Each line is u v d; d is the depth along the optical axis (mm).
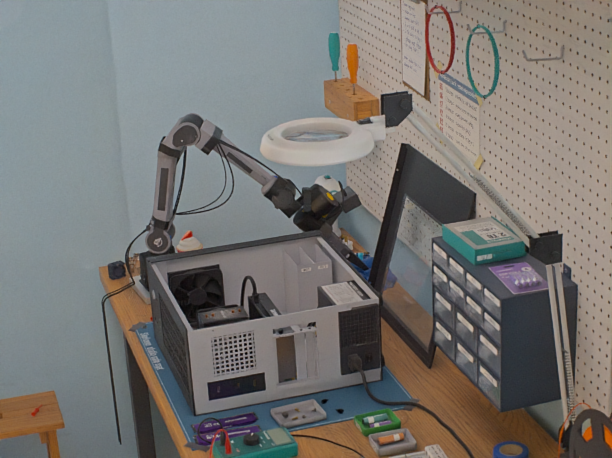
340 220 3678
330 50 3350
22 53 3268
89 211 3458
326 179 3537
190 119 3142
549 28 2296
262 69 3466
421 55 2887
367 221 3530
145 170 3466
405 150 3068
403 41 2982
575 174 2293
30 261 3456
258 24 3422
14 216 3403
